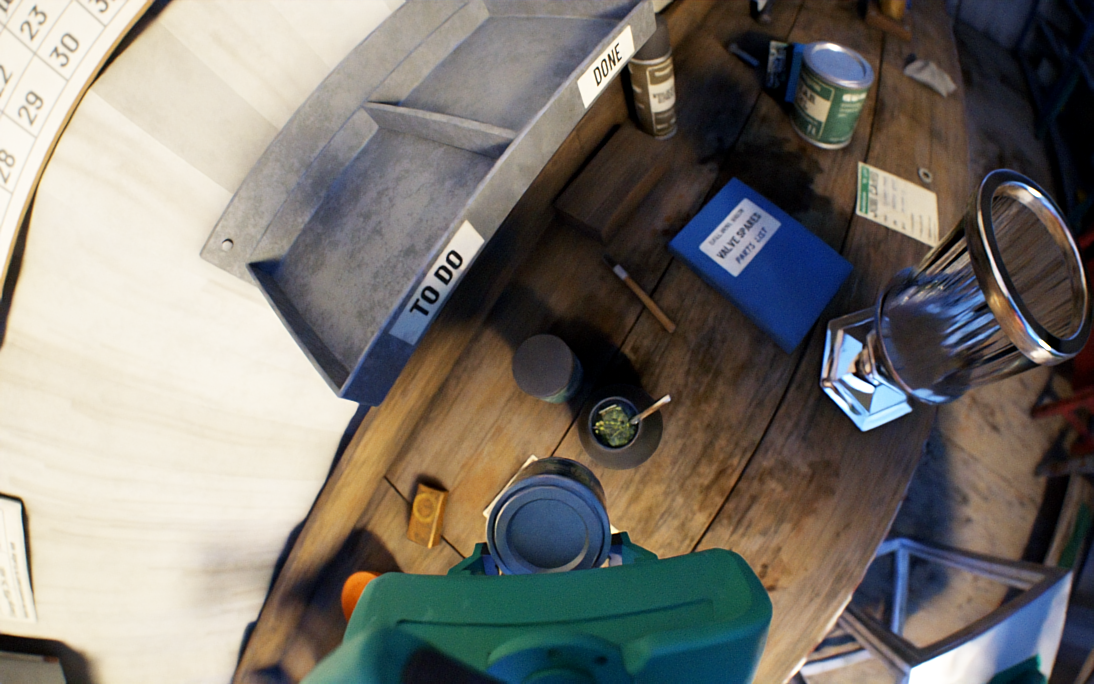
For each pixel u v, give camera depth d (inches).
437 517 18.13
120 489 7.98
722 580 5.74
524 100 9.66
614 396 14.74
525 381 17.10
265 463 14.65
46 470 4.95
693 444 16.31
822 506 13.37
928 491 33.39
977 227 5.00
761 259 17.24
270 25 7.98
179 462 10.45
